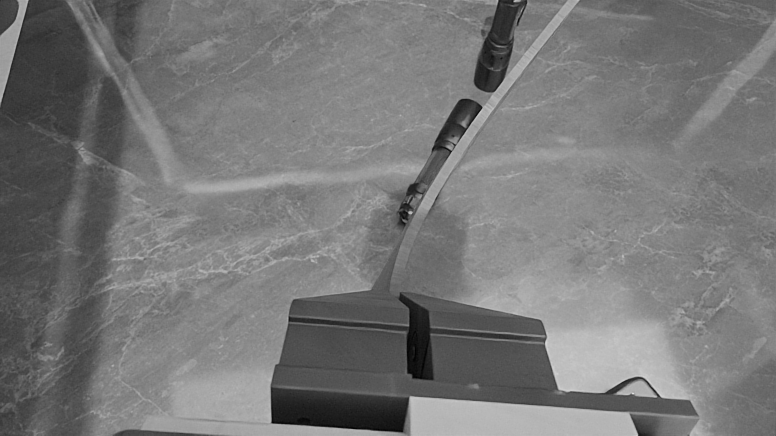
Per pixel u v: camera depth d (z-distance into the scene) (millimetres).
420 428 90
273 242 546
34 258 525
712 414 486
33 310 501
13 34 911
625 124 641
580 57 690
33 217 546
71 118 606
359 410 97
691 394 494
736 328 526
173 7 697
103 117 609
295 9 706
